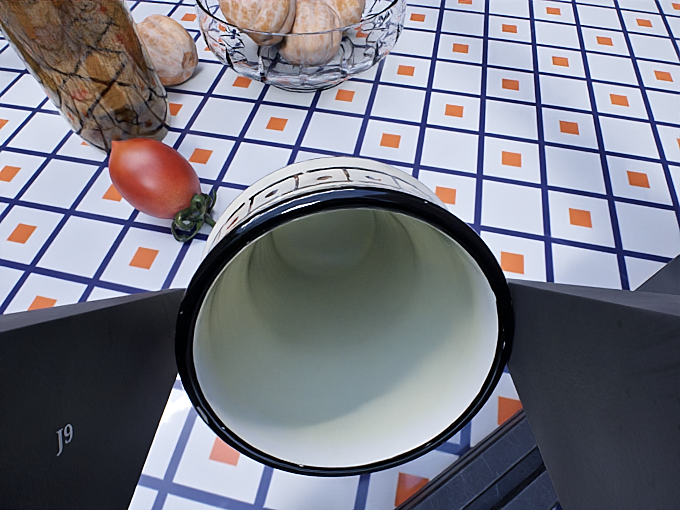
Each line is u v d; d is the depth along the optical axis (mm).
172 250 313
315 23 353
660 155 366
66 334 61
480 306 99
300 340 144
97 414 68
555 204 336
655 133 382
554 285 85
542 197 340
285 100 408
